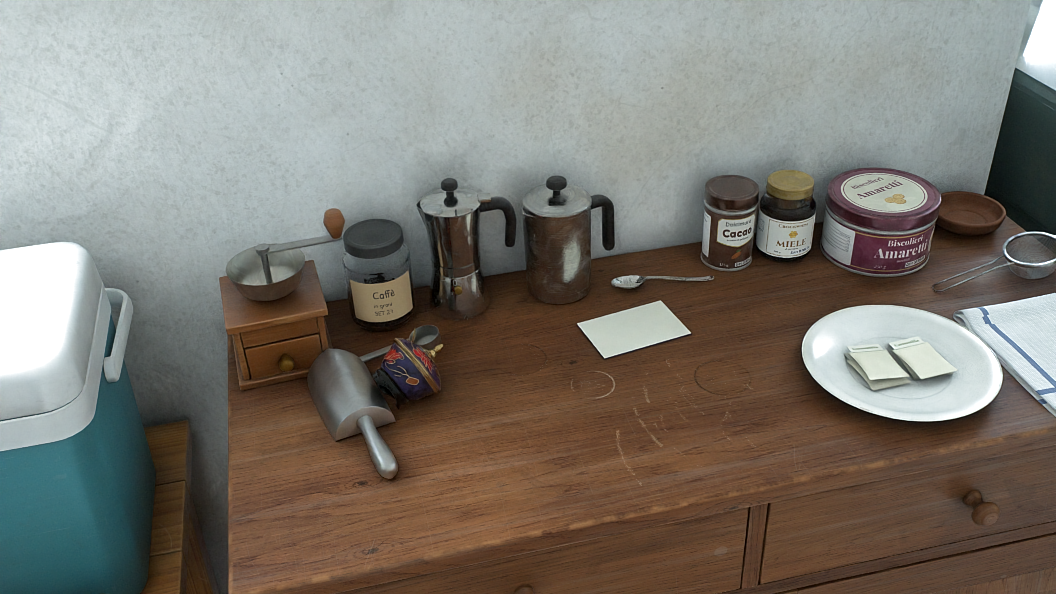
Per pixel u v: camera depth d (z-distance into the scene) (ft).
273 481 3.698
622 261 4.795
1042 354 4.104
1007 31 4.713
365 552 3.411
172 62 3.929
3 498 3.483
